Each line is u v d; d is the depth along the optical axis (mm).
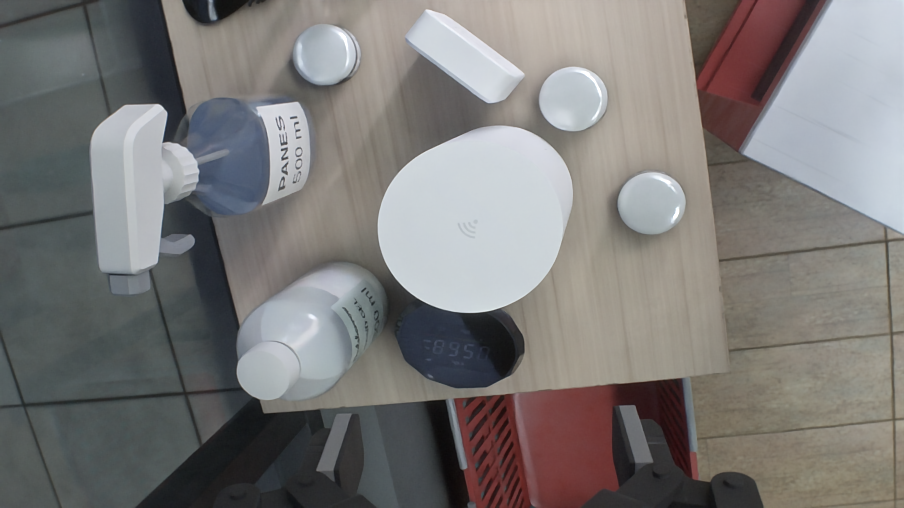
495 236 454
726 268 1335
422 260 458
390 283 608
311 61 552
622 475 246
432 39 487
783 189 1285
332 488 224
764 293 1334
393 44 561
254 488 225
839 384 1351
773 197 1292
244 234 619
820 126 562
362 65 569
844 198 572
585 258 577
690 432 1048
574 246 576
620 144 552
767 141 571
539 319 595
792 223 1297
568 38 540
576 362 599
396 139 579
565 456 1343
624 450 240
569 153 560
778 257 1315
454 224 454
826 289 1314
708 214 554
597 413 1313
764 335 1353
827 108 558
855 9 537
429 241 456
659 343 584
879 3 533
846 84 551
